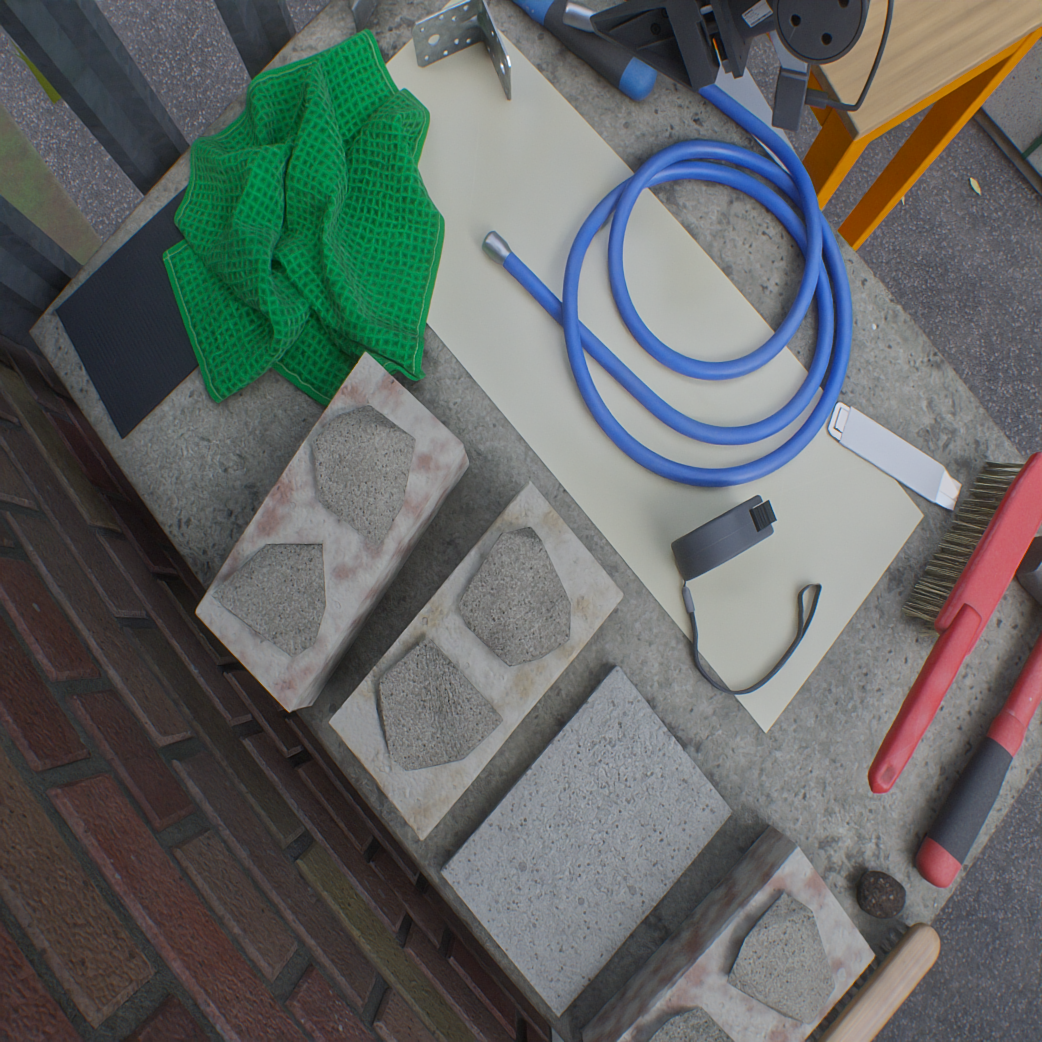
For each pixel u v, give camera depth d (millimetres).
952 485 639
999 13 713
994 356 1443
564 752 602
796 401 634
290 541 564
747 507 576
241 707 739
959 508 642
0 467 597
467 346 647
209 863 487
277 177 619
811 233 638
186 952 398
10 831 343
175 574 836
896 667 626
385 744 550
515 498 571
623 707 606
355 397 576
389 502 562
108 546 709
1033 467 585
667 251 659
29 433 715
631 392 636
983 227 1471
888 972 565
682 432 633
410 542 600
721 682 623
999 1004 1311
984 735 621
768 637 626
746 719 620
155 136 690
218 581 560
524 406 643
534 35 681
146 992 356
